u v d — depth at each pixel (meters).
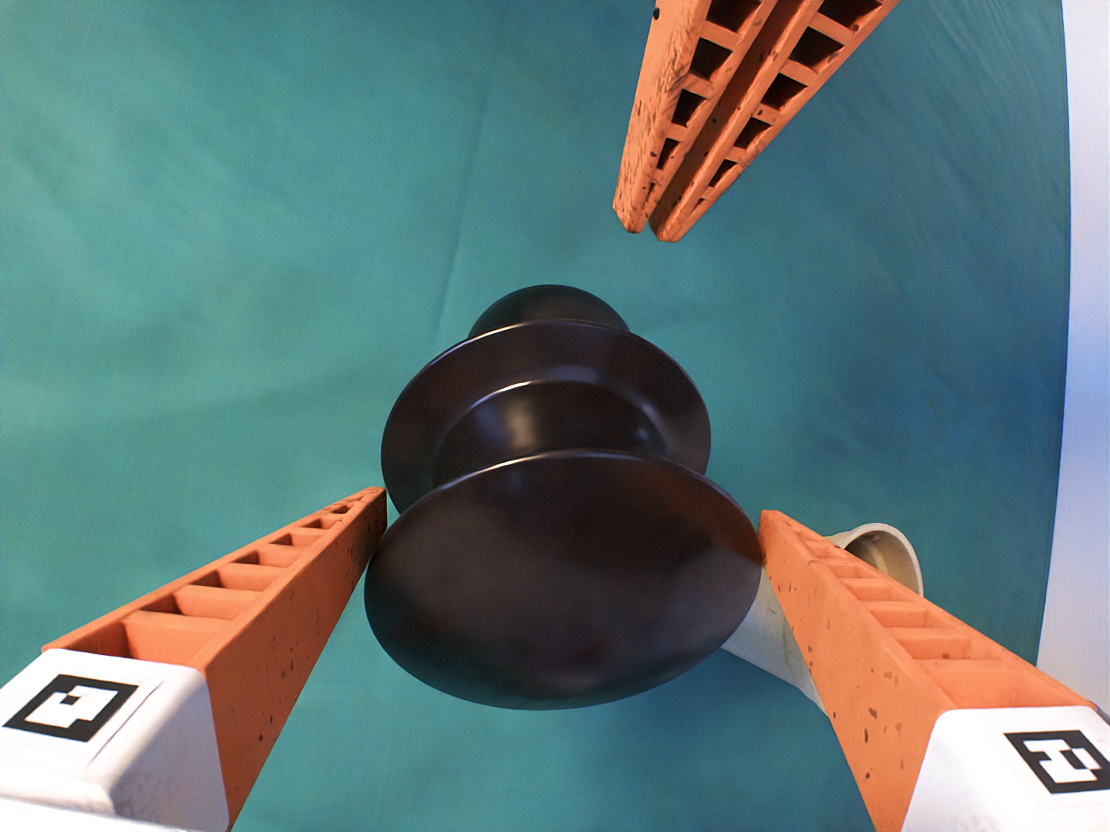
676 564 0.155
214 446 0.256
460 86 0.307
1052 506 0.620
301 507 0.273
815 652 0.131
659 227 0.173
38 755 0.067
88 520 0.233
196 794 0.083
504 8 0.318
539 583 0.152
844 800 0.455
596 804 0.347
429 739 0.300
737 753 0.398
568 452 0.141
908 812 0.089
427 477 0.200
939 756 0.083
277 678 0.110
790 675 0.326
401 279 0.294
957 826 0.077
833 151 0.444
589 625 0.160
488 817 0.315
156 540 0.245
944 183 0.518
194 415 0.252
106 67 0.233
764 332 0.407
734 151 0.156
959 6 0.546
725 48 0.140
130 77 0.237
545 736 0.331
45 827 0.053
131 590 0.241
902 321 0.482
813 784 0.436
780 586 0.156
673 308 0.371
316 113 0.274
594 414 0.175
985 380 0.547
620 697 0.194
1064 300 0.638
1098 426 0.603
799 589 0.143
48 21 0.221
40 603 0.224
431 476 0.191
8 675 0.218
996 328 0.558
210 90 0.253
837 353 0.443
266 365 0.266
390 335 0.292
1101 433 0.600
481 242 0.313
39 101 0.221
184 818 0.079
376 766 0.288
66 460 0.230
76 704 0.075
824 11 0.147
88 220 0.232
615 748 0.353
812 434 0.429
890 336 0.474
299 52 0.270
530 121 0.326
